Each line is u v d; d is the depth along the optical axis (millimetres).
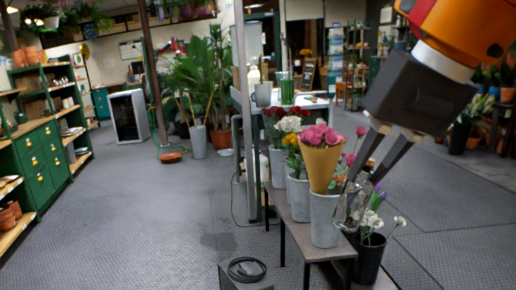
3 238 2964
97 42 8612
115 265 2540
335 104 6910
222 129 4705
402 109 345
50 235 3177
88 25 8238
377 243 1734
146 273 2391
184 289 2176
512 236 2135
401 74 312
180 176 4049
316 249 1632
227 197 3316
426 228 2374
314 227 1608
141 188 3886
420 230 2371
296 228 1829
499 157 3454
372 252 1633
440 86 325
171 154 4765
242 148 4753
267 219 2596
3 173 3229
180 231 2848
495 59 280
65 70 4764
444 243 2183
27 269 2692
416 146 4035
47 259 2782
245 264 1758
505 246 2052
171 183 3881
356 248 1574
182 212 3162
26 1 5642
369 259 1661
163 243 2716
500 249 2033
